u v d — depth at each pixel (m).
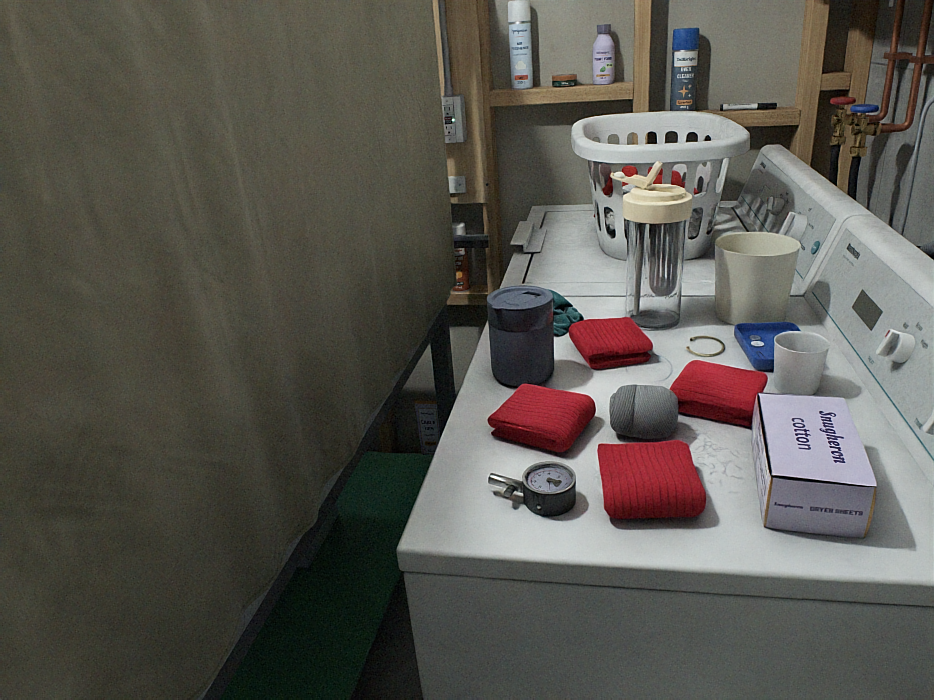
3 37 0.466
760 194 1.582
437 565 0.668
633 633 0.662
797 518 0.640
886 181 1.513
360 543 1.709
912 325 0.816
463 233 1.987
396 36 1.297
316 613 1.509
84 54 0.546
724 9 1.670
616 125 1.622
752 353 0.944
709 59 1.724
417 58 1.435
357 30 1.098
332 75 1.003
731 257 1.035
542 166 1.916
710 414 0.831
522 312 0.891
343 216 1.070
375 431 1.297
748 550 0.631
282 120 0.862
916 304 0.821
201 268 0.709
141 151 0.608
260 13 0.804
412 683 1.600
